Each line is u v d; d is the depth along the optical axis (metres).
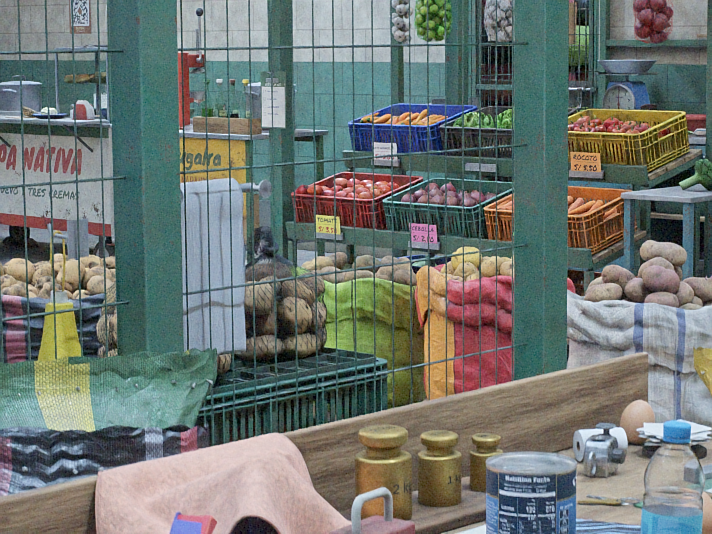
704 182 7.098
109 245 10.630
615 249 7.236
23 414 2.490
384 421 2.067
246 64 11.980
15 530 1.708
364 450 2.047
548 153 3.631
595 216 7.157
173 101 2.922
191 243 3.056
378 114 8.590
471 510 1.977
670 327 3.850
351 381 3.402
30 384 2.512
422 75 10.933
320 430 1.993
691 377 3.833
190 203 3.046
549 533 1.738
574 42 9.815
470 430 2.178
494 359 4.192
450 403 2.147
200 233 3.067
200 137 9.941
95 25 13.022
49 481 1.990
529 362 3.700
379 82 11.179
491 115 8.287
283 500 1.732
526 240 3.674
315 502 1.753
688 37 9.622
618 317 3.875
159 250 2.926
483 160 7.903
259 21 11.856
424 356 4.552
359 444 2.040
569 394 2.314
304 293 3.448
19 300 3.517
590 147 7.537
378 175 8.290
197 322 3.079
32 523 1.722
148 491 1.805
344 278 4.495
